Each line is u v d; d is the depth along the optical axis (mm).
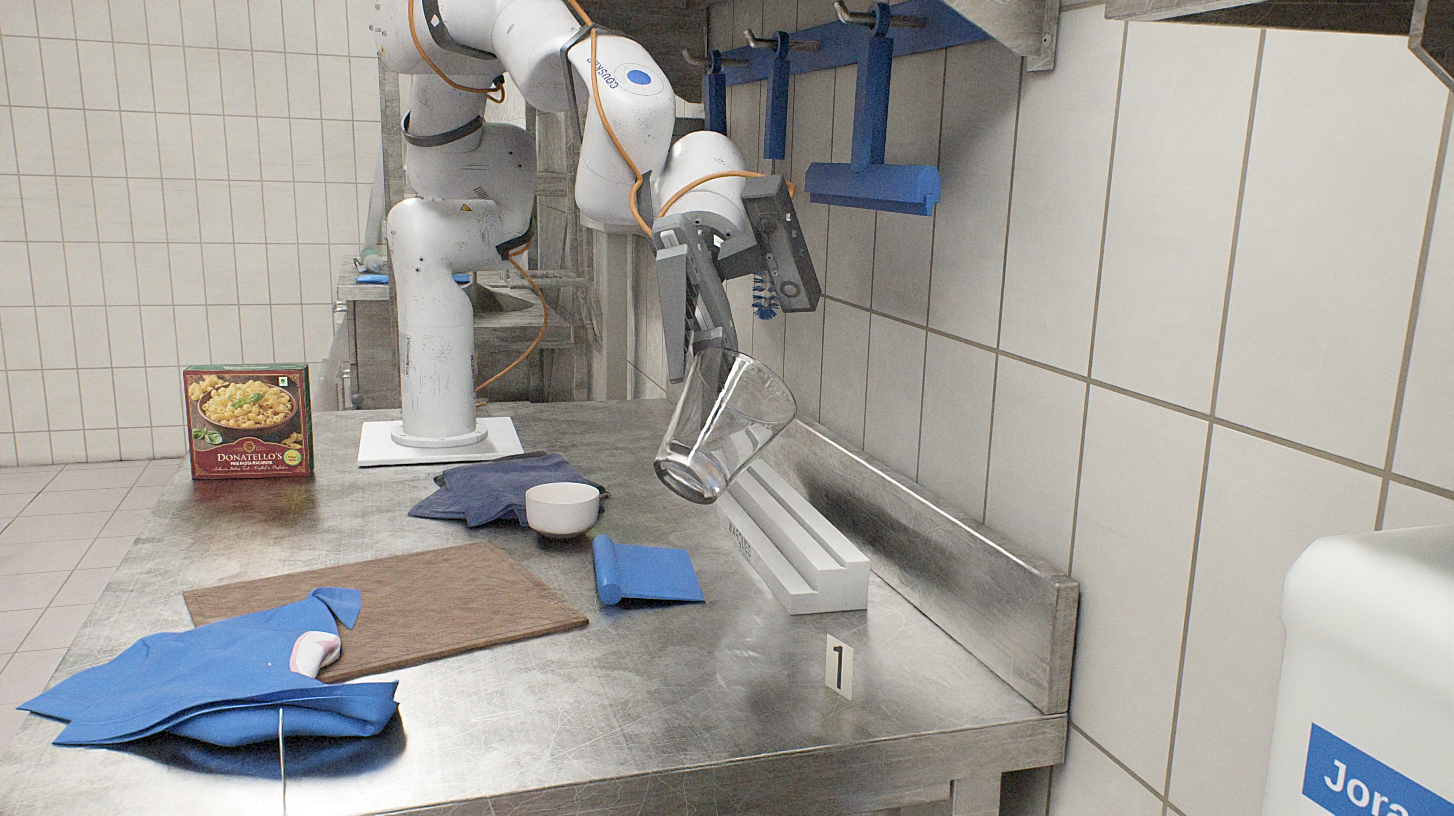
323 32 4496
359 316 3229
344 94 4568
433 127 1303
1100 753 781
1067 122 786
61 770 706
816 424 1233
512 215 1425
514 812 695
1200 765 686
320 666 820
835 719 789
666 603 985
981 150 897
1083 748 800
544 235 3196
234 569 1041
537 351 3328
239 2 4388
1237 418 643
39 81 4255
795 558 1027
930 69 972
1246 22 376
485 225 1425
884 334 1081
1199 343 670
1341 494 577
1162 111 693
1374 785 362
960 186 931
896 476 1037
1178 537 695
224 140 4477
